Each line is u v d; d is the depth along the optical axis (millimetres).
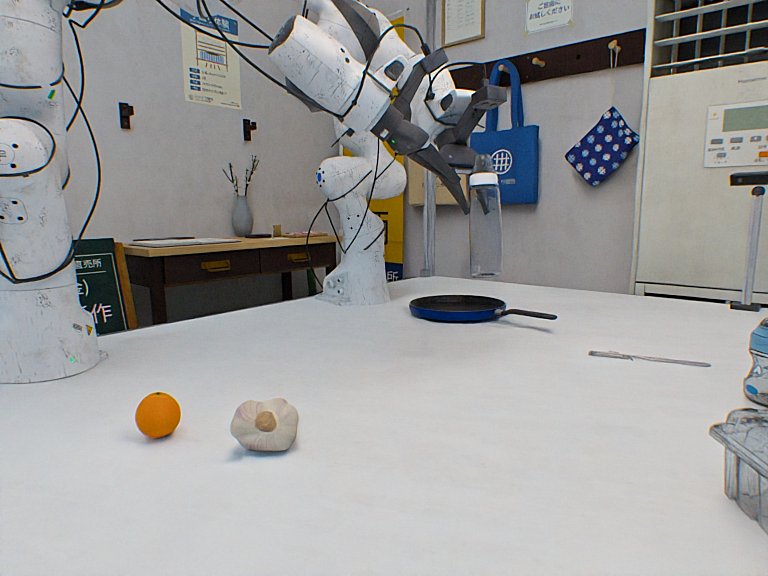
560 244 2226
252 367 822
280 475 488
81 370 799
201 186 2387
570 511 424
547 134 2196
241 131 2514
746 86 1420
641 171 1648
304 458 521
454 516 420
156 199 2235
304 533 400
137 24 2091
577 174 2134
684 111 1532
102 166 2053
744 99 1428
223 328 1092
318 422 608
